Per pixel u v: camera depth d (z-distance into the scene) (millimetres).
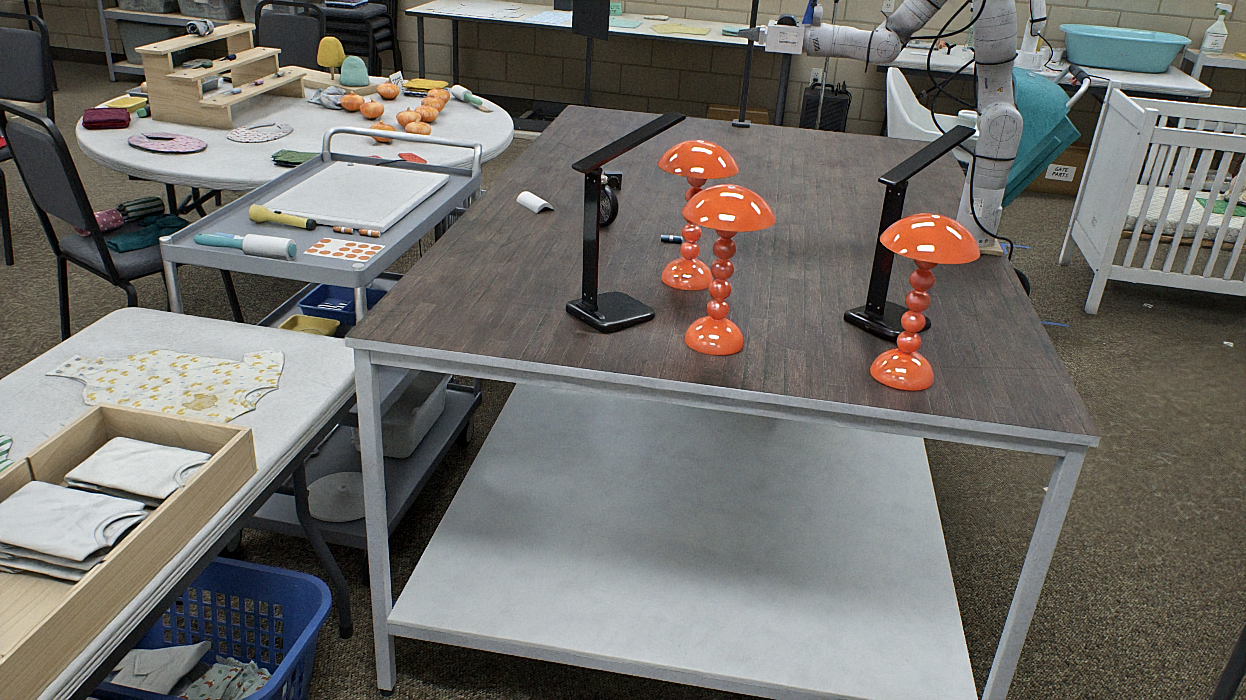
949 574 2295
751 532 2391
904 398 1673
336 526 2433
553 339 1790
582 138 3041
